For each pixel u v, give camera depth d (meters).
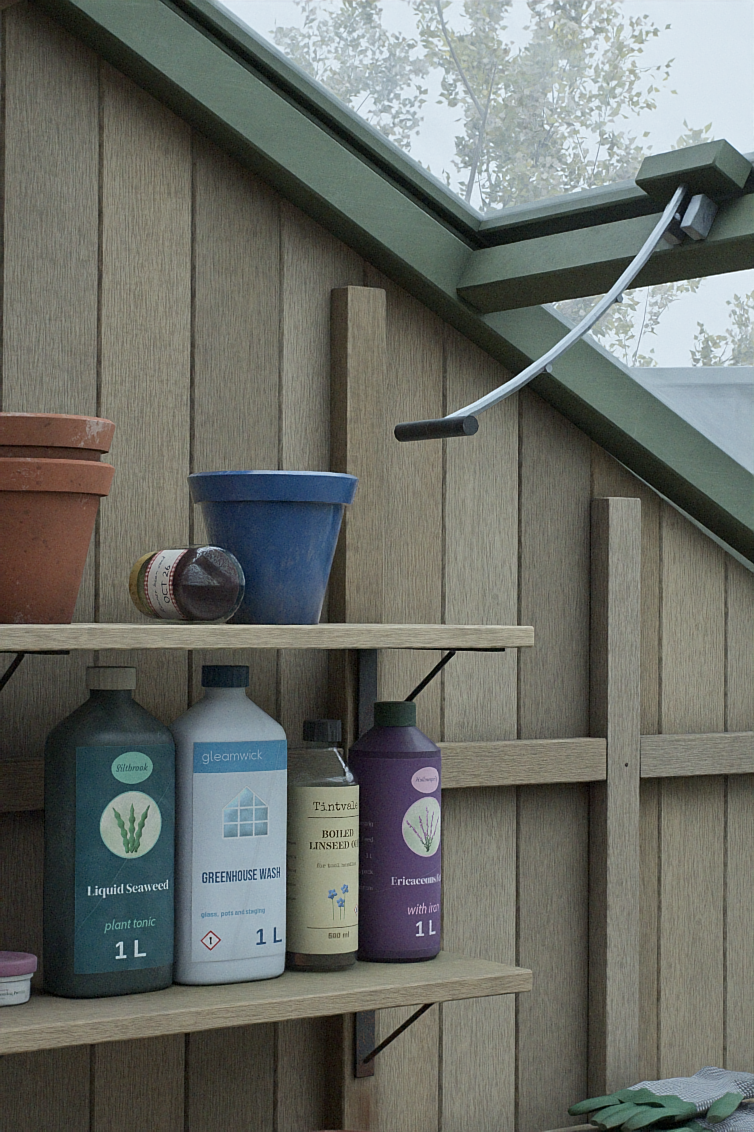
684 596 2.418
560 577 2.317
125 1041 2.016
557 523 2.316
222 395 2.083
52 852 1.805
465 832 2.242
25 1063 1.958
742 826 2.464
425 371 2.219
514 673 2.280
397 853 1.981
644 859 2.380
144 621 2.032
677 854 2.408
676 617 2.411
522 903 2.283
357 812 1.950
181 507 2.056
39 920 1.968
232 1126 2.080
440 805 2.018
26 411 1.966
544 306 2.269
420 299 2.211
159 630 1.741
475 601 2.252
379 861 1.983
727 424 3.978
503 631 1.938
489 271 2.153
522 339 2.234
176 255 2.056
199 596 1.804
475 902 2.248
